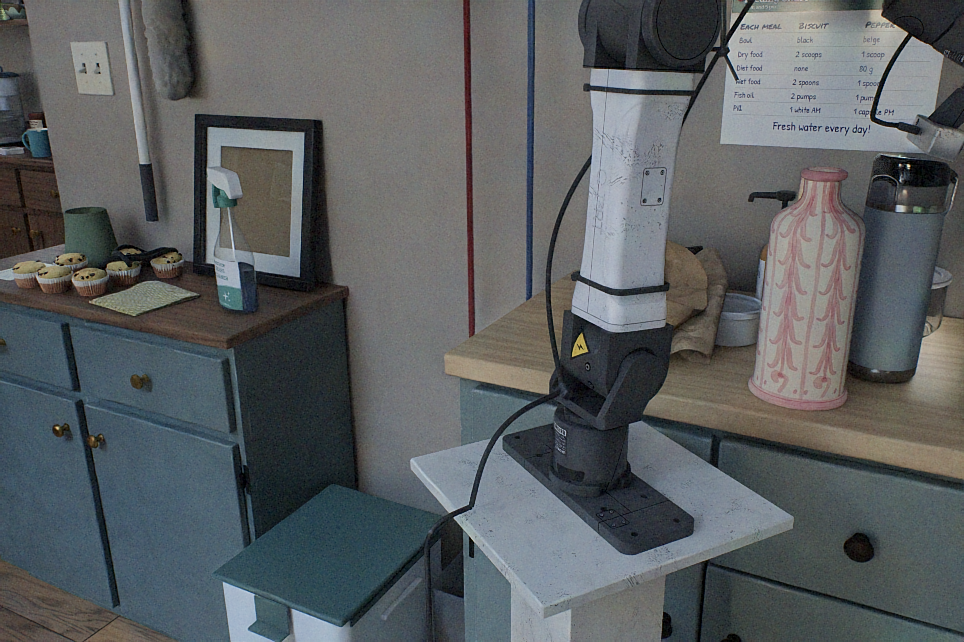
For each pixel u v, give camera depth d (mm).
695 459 755
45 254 1967
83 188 2003
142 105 1781
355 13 1503
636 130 599
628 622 713
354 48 1525
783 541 920
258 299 1615
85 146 1955
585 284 662
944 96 1112
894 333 923
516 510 678
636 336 646
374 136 1562
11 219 3123
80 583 1878
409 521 1568
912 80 1121
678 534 634
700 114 1268
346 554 1471
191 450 1544
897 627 887
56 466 1781
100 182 1967
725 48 587
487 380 1038
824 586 912
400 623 1481
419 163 1532
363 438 1808
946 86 1107
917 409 888
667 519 645
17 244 3165
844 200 1208
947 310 1187
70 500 1794
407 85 1496
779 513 670
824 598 919
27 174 2997
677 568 617
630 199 617
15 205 3085
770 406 899
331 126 1602
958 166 1128
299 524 1562
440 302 1603
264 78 1644
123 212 1960
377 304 1678
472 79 1431
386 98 1525
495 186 1472
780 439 880
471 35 1408
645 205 625
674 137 617
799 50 1175
